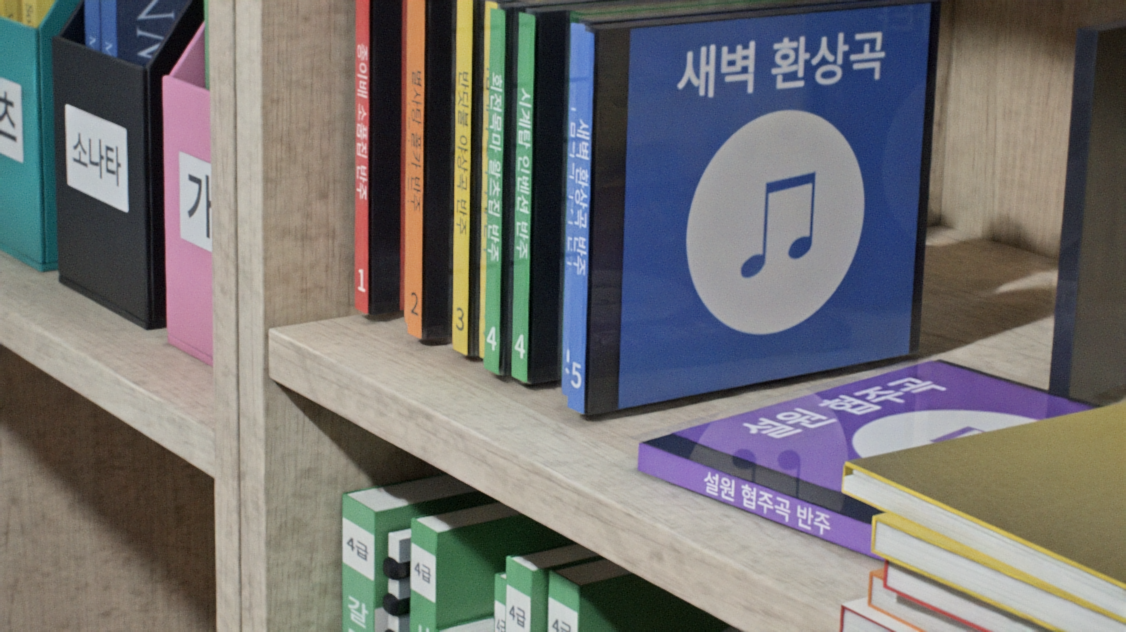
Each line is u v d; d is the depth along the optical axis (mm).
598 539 710
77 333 1028
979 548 568
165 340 1021
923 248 832
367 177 855
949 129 1024
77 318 1049
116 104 1027
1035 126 983
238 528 899
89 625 1540
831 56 788
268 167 848
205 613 1586
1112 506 578
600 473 725
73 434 1503
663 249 768
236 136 861
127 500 1535
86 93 1051
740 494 696
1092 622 541
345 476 896
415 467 913
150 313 1032
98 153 1048
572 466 730
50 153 1108
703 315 783
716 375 792
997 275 957
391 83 852
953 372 799
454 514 878
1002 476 597
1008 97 994
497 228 791
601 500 706
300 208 859
